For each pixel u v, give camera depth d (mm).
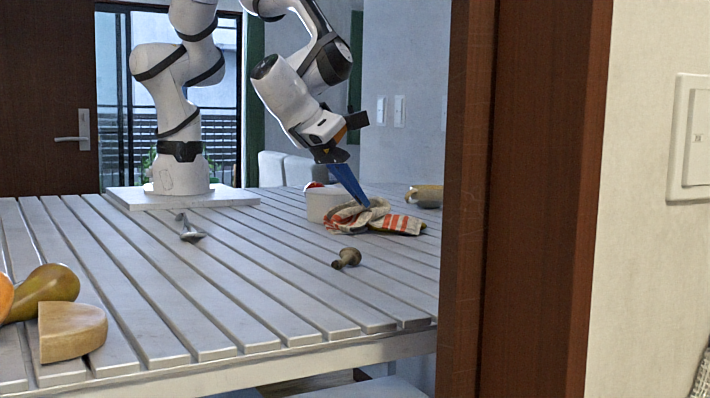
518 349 664
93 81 2881
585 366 620
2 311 734
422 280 1043
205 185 1818
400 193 2060
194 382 735
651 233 649
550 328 625
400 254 1230
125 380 689
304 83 1335
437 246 1306
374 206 1463
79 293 929
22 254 1148
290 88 1298
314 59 1345
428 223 1549
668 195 648
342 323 830
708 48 652
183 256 1163
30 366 705
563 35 595
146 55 1674
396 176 2575
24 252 1163
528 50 634
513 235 663
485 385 711
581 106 581
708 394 716
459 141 682
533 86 630
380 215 1410
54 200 1751
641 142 625
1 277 765
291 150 6839
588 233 599
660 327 674
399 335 860
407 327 852
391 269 1108
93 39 2859
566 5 591
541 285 633
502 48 665
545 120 619
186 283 993
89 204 1739
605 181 609
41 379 650
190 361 721
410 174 2491
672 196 646
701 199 678
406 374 2578
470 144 681
